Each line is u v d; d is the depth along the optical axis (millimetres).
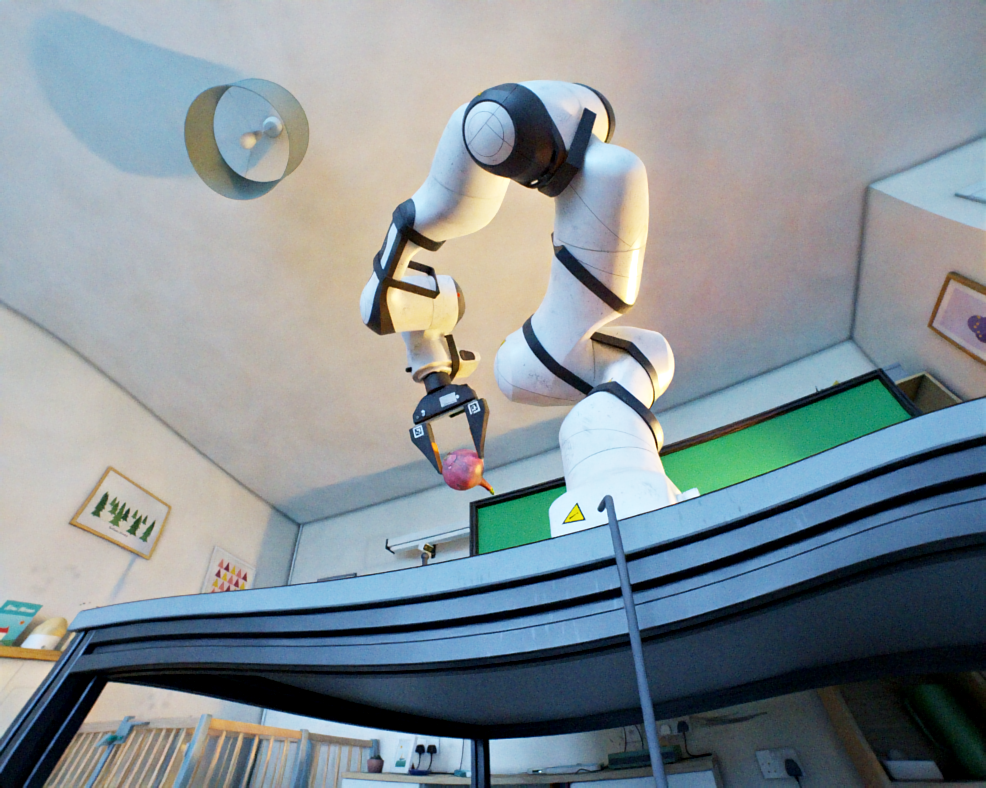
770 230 1845
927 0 1222
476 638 271
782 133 1518
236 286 1965
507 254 1948
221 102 1368
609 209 434
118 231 1678
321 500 3295
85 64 1252
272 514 3335
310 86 1374
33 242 1681
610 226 444
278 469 3009
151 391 2424
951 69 1354
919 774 1026
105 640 422
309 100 1411
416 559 2819
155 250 1770
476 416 763
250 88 1119
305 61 1308
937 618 601
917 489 207
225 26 1205
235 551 2842
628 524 274
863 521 219
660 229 1865
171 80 1297
